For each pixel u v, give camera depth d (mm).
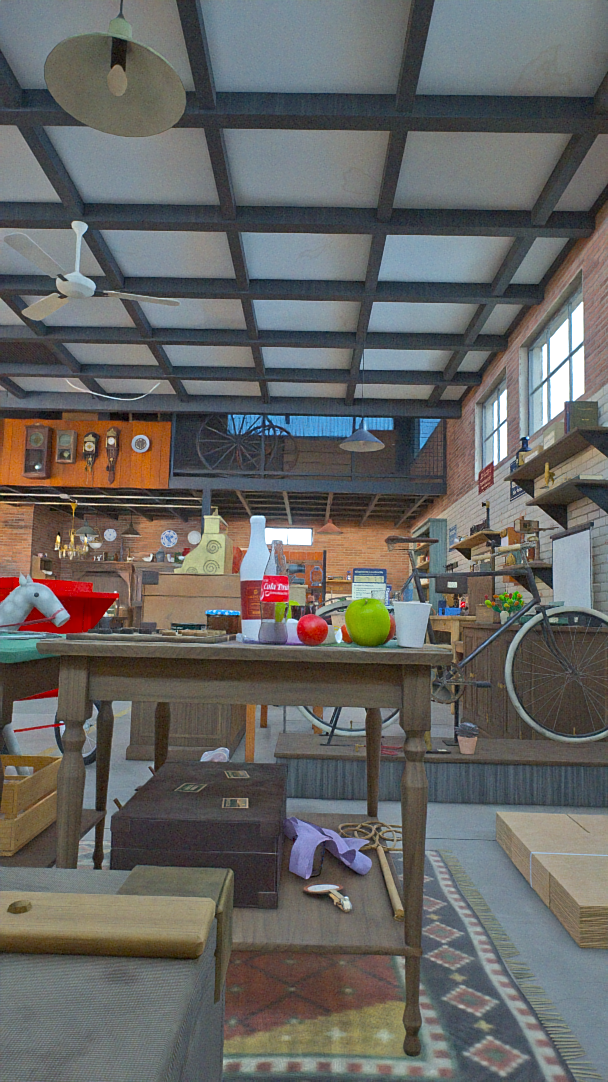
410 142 3862
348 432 12832
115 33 1928
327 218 4473
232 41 3211
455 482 8603
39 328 6313
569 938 1848
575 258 4776
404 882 1362
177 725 3956
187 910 262
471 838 2676
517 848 2366
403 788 1374
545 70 3334
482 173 4114
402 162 4033
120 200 4476
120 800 3086
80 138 3898
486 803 3187
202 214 4487
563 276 5011
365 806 3091
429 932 1851
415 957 1341
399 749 3370
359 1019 1441
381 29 3125
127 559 12350
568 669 3621
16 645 1515
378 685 1397
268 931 1392
